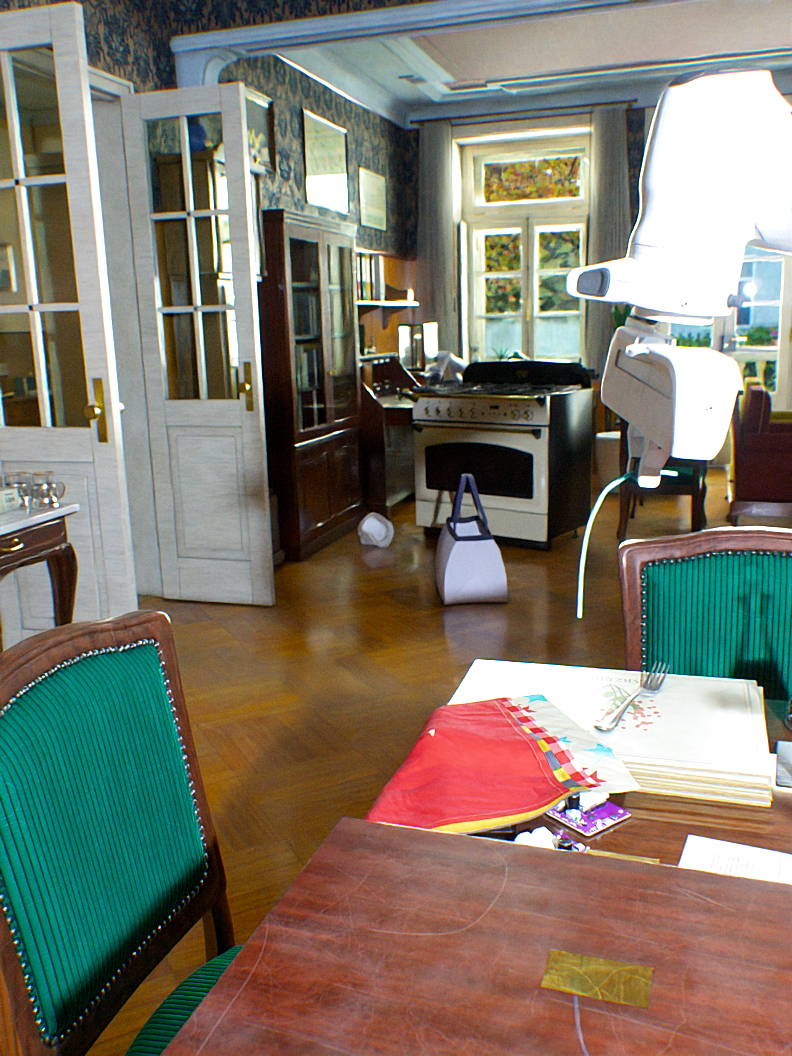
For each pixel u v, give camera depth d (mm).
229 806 2655
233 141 4074
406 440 6717
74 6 2973
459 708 1250
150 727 1198
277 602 4589
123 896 1113
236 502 4452
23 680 1045
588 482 5707
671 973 646
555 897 735
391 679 3559
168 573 4646
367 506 6395
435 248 8121
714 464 8202
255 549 4470
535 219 8250
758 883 745
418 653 3828
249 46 4536
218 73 4771
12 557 2952
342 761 2906
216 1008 626
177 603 4622
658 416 742
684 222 712
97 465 3310
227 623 4288
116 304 4472
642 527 5964
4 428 3396
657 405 746
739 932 687
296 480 5262
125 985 1128
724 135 687
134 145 4217
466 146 8270
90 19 4019
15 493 3126
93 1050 1771
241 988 644
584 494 5681
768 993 625
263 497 4398
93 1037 1063
